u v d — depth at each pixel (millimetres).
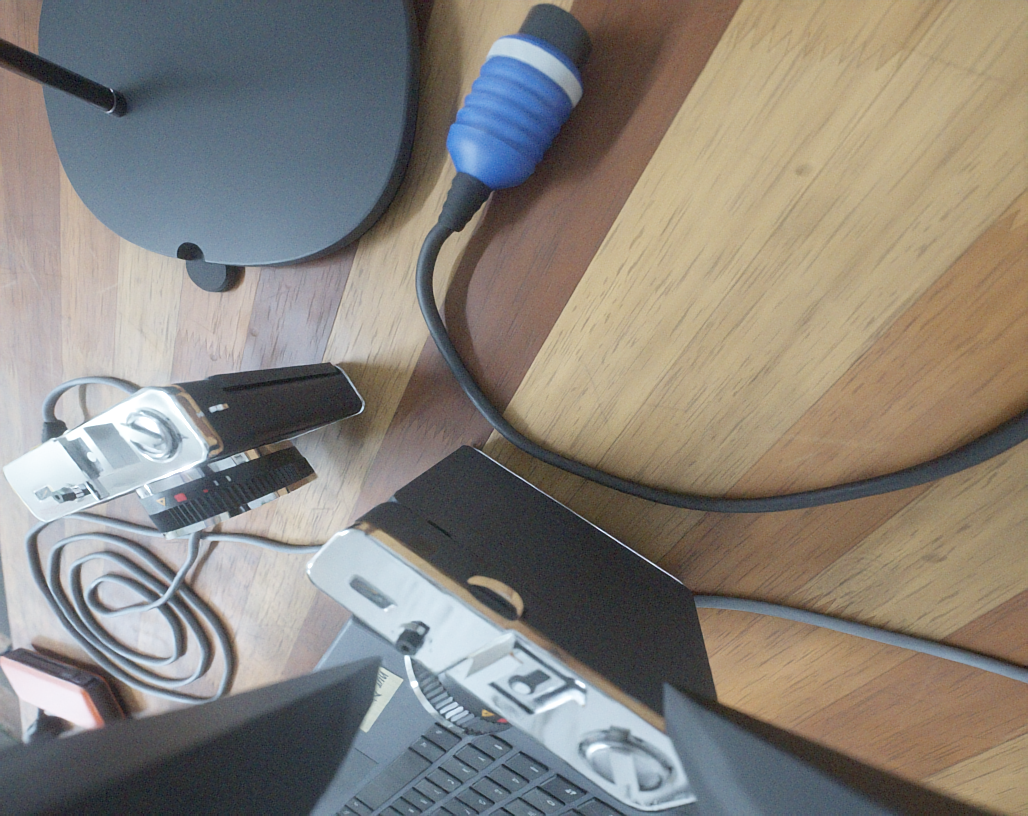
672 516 134
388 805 220
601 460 136
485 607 83
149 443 101
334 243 132
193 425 99
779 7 90
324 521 189
